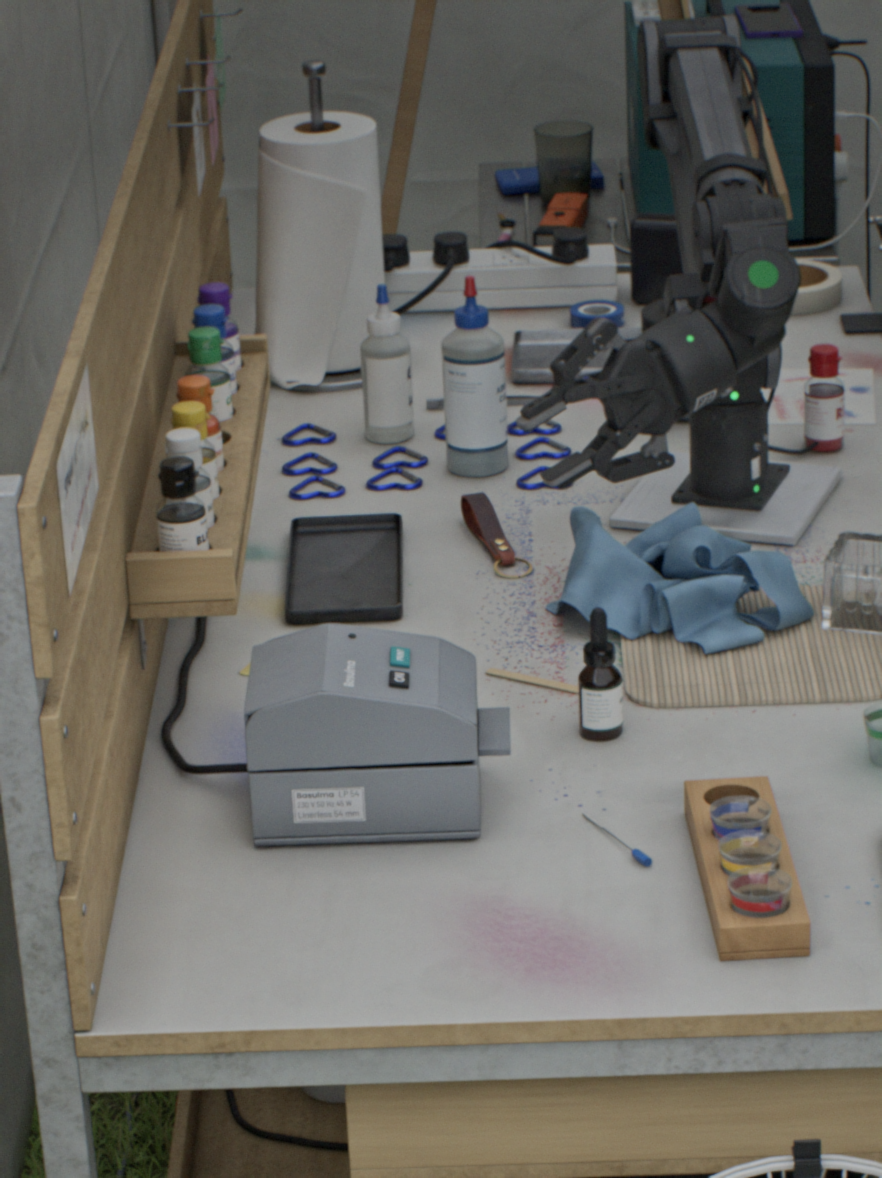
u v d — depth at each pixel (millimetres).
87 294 2332
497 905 2295
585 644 2487
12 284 3365
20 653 2047
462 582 2776
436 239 3358
